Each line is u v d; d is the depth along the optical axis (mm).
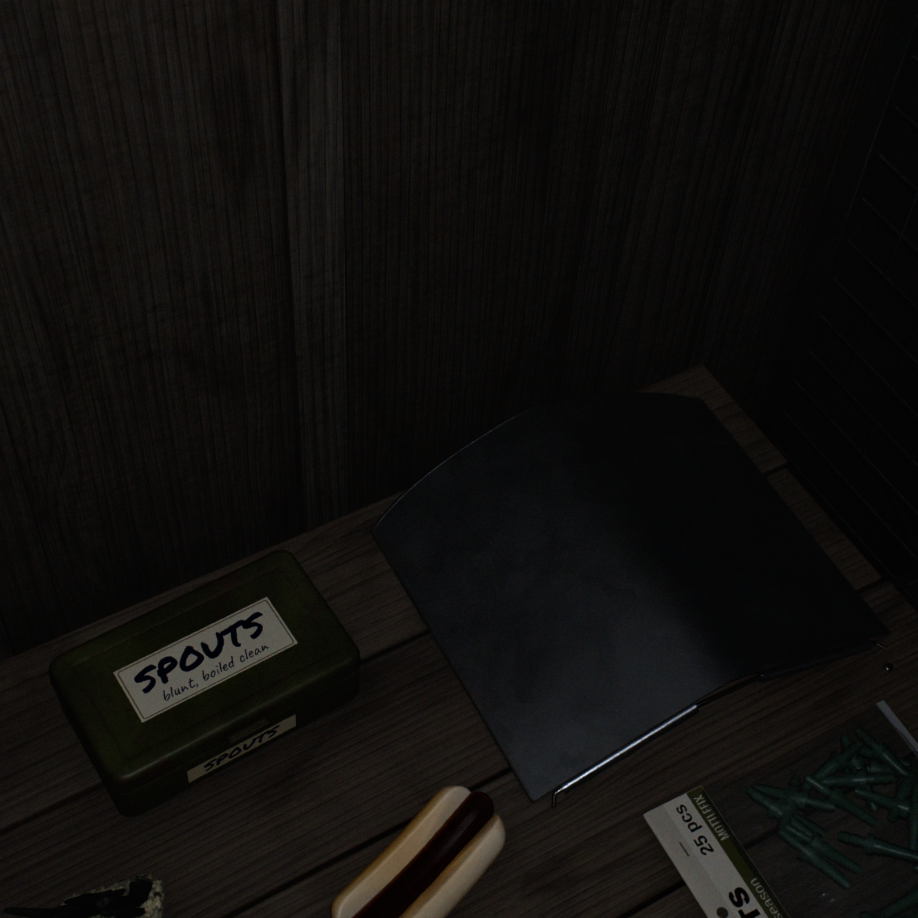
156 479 1176
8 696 1174
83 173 928
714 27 1131
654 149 1199
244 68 932
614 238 1245
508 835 1126
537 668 1190
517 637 1206
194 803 1129
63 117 892
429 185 1093
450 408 1314
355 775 1148
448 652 1212
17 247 943
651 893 1106
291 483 1273
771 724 1194
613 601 1204
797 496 1330
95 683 1118
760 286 1434
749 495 1315
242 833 1116
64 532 1166
